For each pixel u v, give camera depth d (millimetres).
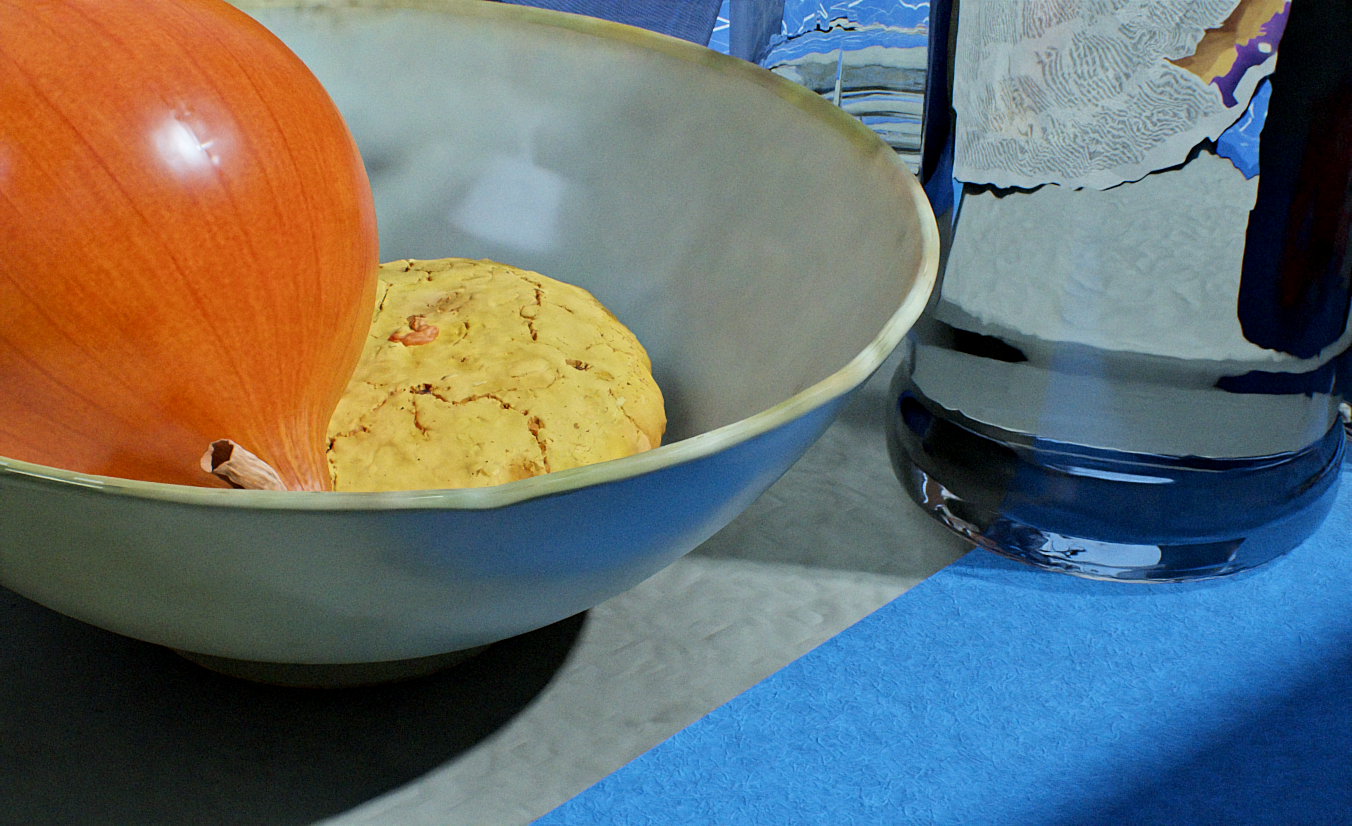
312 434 396
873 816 406
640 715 432
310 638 384
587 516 366
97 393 377
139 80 379
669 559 401
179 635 389
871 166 454
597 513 366
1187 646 452
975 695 436
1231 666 447
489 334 448
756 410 447
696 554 476
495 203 500
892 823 404
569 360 444
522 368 439
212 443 377
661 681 440
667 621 457
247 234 381
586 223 494
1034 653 447
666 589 465
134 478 388
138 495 351
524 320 452
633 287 485
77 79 377
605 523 370
